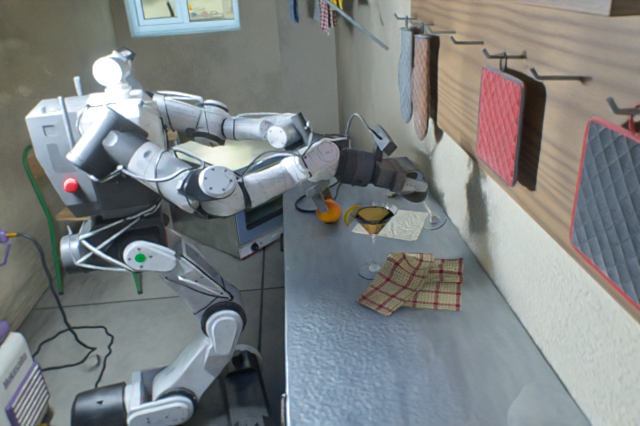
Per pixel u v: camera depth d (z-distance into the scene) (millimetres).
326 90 4926
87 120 1260
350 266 1365
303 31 4695
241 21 4628
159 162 1148
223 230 3118
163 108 1583
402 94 1766
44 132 1274
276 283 2888
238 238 3068
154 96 1583
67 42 3559
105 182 1339
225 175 1142
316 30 4698
